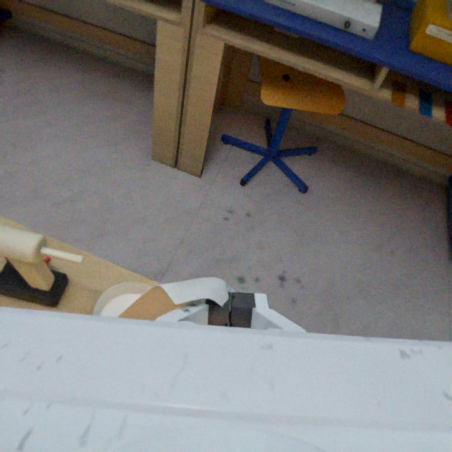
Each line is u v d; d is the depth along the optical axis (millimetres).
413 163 2198
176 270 1613
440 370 101
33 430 75
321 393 89
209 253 1690
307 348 107
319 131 2256
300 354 104
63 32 2344
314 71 1336
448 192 2220
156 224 1731
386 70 1250
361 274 1765
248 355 102
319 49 1427
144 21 2115
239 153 2097
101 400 82
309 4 1280
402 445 78
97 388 85
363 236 1903
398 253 1878
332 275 1734
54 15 2249
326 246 1826
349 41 1262
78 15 2221
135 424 79
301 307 1613
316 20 1312
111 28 2215
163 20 1382
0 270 648
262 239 1784
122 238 1658
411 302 1722
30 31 2410
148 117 2141
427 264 1870
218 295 153
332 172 2139
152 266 1605
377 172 2208
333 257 1795
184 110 1656
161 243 1678
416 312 1695
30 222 1624
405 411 85
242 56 2058
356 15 1280
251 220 1839
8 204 1657
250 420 82
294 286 1667
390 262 1836
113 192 1794
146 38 2190
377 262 1823
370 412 84
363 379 95
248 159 2081
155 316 215
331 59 1398
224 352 103
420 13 1321
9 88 2091
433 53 1284
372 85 1334
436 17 1227
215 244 1723
